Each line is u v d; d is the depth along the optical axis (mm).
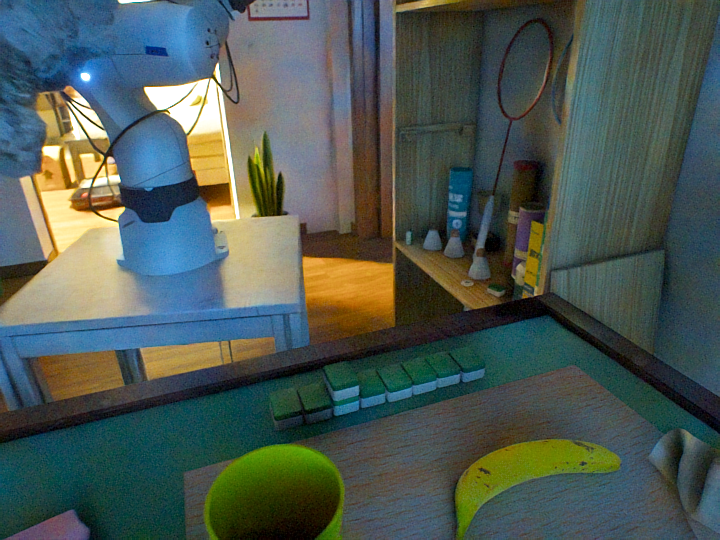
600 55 812
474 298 1298
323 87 2876
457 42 1487
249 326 694
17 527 417
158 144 719
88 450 495
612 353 603
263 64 2719
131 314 670
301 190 3075
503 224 1568
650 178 959
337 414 527
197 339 694
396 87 1478
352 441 492
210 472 462
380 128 2775
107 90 690
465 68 1528
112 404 540
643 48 835
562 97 1238
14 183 2541
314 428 513
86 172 5044
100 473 467
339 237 3125
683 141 950
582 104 838
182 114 4388
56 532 392
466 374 568
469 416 519
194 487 447
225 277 768
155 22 643
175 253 780
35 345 671
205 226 807
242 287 734
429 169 1623
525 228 1319
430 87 1514
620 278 1006
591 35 792
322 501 325
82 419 528
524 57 1345
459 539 382
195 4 813
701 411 504
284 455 322
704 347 1011
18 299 722
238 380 576
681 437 428
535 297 732
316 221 3191
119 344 684
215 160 3832
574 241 956
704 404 510
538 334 662
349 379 519
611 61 824
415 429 505
